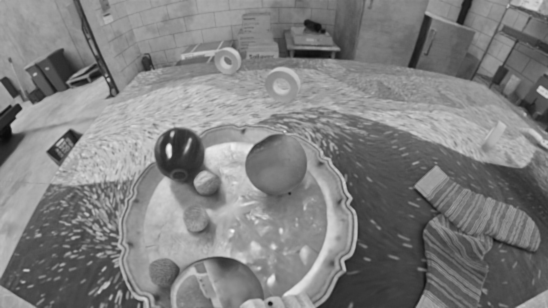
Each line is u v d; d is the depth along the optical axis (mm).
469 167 279
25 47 2522
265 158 220
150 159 323
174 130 250
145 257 211
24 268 180
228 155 318
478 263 148
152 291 178
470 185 254
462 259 166
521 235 173
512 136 337
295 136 319
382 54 1590
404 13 1256
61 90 3074
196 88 480
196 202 263
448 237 180
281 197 264
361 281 189
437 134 340
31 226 230
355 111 389
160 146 241
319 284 182
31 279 172
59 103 2701
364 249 212
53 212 251
